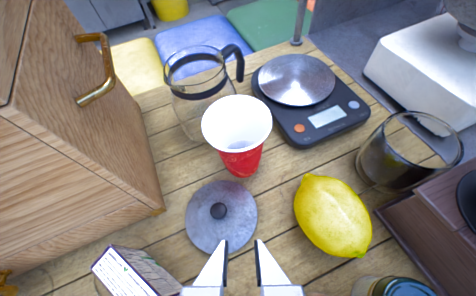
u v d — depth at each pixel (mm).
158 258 267
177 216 292
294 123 333
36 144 133
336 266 248
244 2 2095
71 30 230
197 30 866
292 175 310
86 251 278
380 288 183
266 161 325
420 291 176
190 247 270
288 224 275
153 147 356
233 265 256
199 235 266
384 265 244
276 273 115
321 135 317
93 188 191
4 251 211
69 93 171
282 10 892
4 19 132
